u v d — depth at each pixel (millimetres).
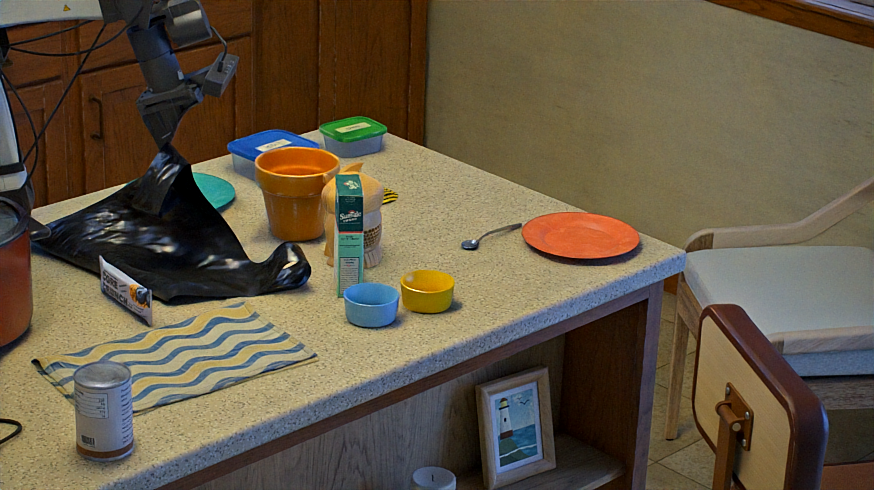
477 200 3374
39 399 2633
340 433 3059
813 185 4796
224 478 2902
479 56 5555
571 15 5248
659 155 5146
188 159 4932
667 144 5115
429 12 5662
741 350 2787
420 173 3486
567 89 5332
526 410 3296
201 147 4950
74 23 4568
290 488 3015
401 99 5624
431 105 5762
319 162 3220
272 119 5281
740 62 4864
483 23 5508
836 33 4613
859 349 3805
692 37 4957
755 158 4909
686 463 4364
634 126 5184
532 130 5474
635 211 5263
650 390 3294
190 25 2872
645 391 3284
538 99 5425
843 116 4675
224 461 2602
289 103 5308
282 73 5254
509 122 5535
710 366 2921
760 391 2726
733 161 4964
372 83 5516
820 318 3882
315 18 5286
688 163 5078
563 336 3405
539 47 5369
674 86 5045
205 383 2683
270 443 2656
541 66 5382
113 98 4702
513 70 5468
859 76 4611
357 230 2932
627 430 3353
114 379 2466
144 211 2933
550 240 3209
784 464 2654
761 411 2727
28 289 2780
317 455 3036
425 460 3235
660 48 5046
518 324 2933
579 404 3426
